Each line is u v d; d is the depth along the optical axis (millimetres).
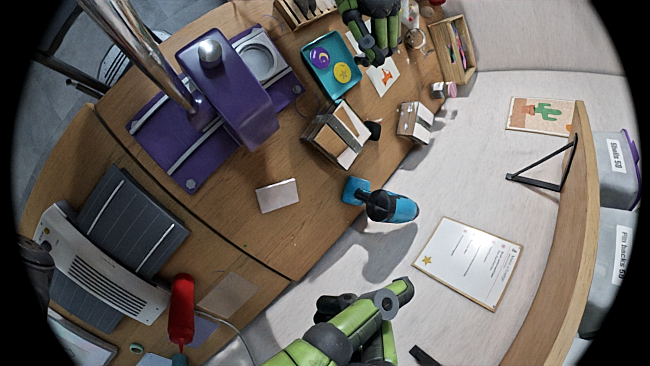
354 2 149
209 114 163
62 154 167
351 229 597
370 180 598
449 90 624
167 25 723
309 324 418
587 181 122
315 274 537
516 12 436
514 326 181
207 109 159
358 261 497
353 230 589
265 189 410
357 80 472
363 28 163
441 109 780
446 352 225
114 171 225
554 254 183
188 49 129
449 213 441
